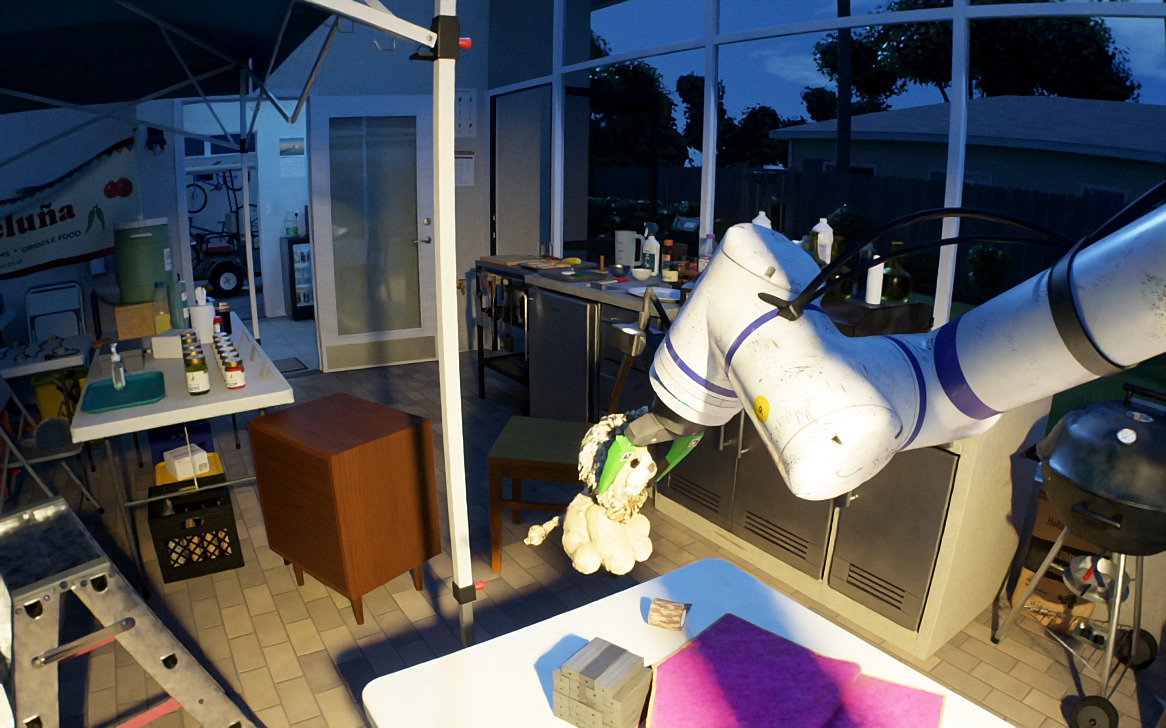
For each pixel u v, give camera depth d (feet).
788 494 7.863
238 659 6.405
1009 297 1.486
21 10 6.821
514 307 13.983
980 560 6.831
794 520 7.847
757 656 3.188
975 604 7.190
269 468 7.081
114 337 9.797
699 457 9.045
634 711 2.691
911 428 1.718
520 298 13.893
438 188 3.938
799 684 2.986
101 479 10.232
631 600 3.677
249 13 8.087
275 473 7.024
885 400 1.601
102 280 14.161
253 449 7.205
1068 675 6.195
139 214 10.255
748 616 3.535
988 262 29.414
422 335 17.385
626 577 8.349
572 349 10.845
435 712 2.793
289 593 7.645
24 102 8.631
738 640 3.317
